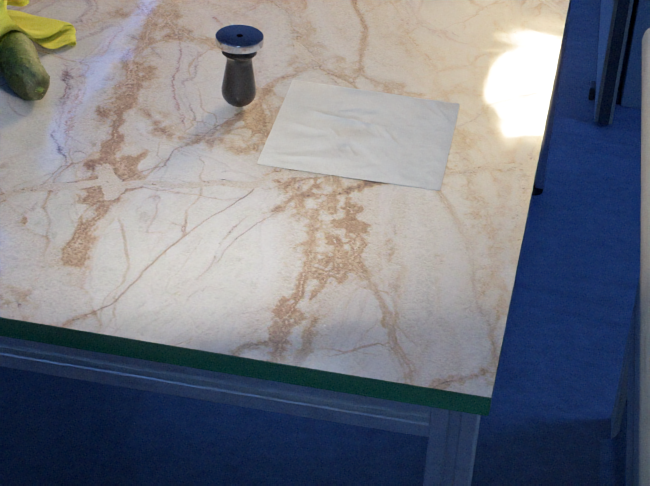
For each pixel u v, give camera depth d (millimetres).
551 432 2867
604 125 3842
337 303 1679
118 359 1613
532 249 3353
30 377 2801
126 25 2136
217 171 1863
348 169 1903
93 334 1586
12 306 1602
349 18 2240
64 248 1696
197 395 1628
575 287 3257
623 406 2825
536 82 2153
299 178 1874
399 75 2119
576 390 2977
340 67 2116
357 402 1614
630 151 3754
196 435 2735
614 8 3666
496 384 2961
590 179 3623
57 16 2132
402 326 1661
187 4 2211
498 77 2151
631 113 3911
